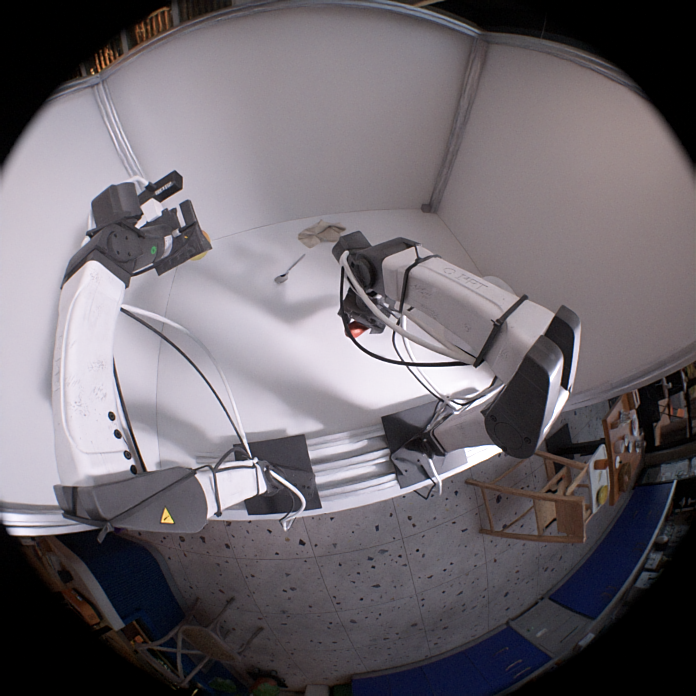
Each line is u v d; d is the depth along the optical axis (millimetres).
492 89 276
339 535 1066
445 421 349
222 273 743
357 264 278
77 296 81
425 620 670
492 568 855
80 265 93
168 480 115
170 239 235
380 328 449
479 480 1208
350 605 790
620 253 209
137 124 223
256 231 845
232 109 357
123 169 314
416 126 538
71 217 176
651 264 128
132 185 136
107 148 196
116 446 89
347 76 337
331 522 1105
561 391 141
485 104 349
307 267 754
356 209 902
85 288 87
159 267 267
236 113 377
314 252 786
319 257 776
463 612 660
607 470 506
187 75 168
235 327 650
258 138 493
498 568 843
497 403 156
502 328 141
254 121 427
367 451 518
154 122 259
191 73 169
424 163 705
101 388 95
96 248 93
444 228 893
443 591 812
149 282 572
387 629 646
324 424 544
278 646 479
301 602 786
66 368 66
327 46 218
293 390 577
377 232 848
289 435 528
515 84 192
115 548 471
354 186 784
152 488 94
